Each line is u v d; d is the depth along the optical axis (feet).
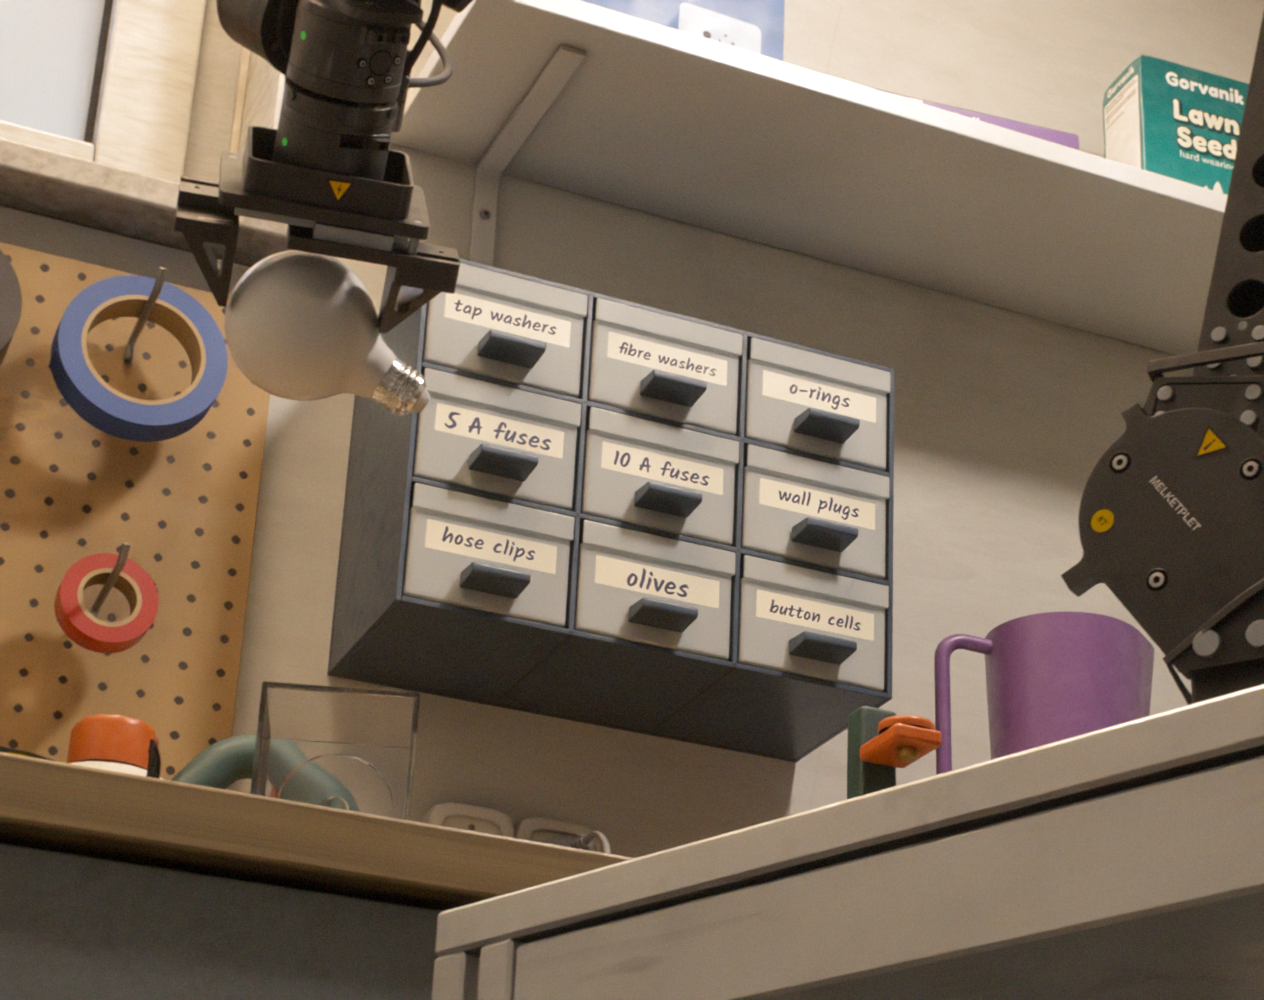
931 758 6.422
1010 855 2.312
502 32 5.917
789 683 5.765
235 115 6.646
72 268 5.803
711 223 6.653
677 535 5.741
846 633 5.837
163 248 5.999
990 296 6.953
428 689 5.867
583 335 5.836
